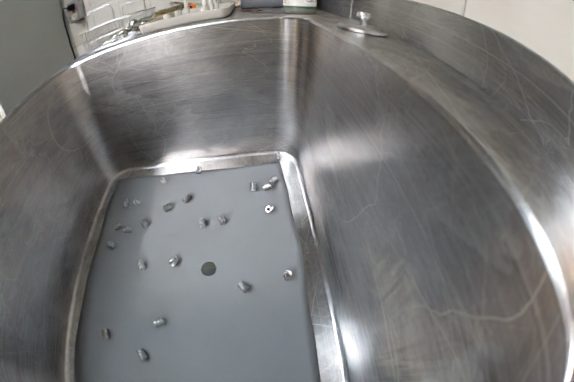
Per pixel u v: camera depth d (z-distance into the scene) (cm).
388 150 15.2
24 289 16.6
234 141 47.5
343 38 19.6
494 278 6.3
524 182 5.9
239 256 34.2
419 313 11.5
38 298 18.9
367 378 17.2
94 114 36.2
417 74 12.6
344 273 25.1
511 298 5.2
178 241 35.8
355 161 21.0
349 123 21.4
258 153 50.3
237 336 26.2
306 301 29.5
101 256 32.9
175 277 31.5
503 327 5.2
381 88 14.8
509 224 5.8
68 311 24.6
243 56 34.9
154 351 23.7
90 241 35.1
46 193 25.2
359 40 18.6
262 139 48.1
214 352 24.5
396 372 12.7
